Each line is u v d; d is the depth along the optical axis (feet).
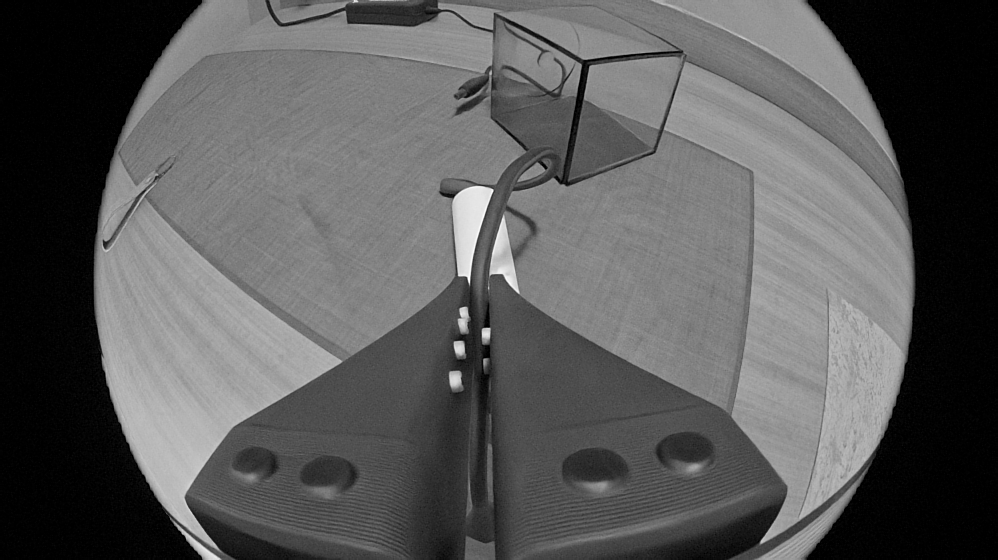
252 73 1.037
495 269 0.504
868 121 0.811
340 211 0.655
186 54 1.449
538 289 0.582
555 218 0.662
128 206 0.687
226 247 0.604
